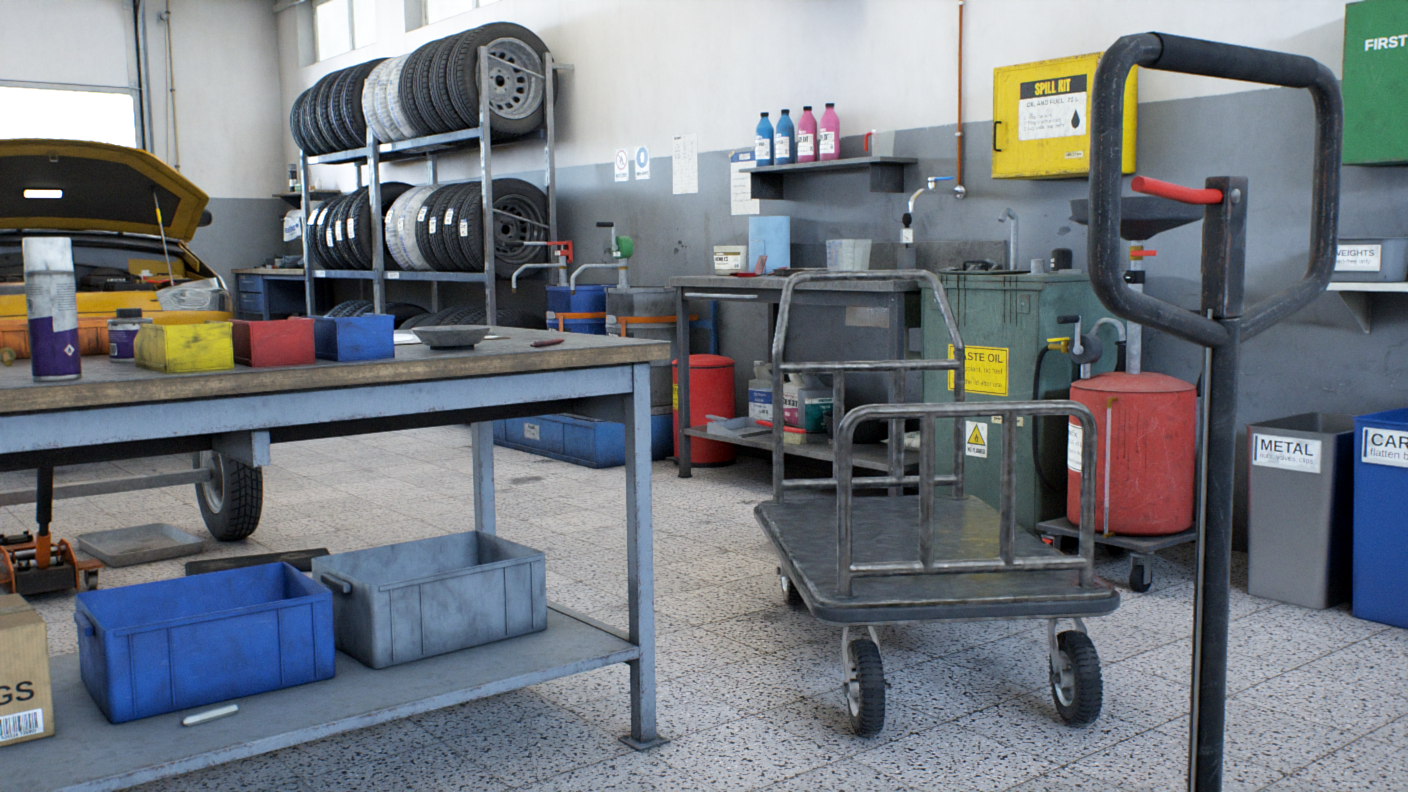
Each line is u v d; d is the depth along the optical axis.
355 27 9.886
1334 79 1.321
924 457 2.619
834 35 5.454
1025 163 4.445
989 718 2.727
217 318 6.085
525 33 6.984
